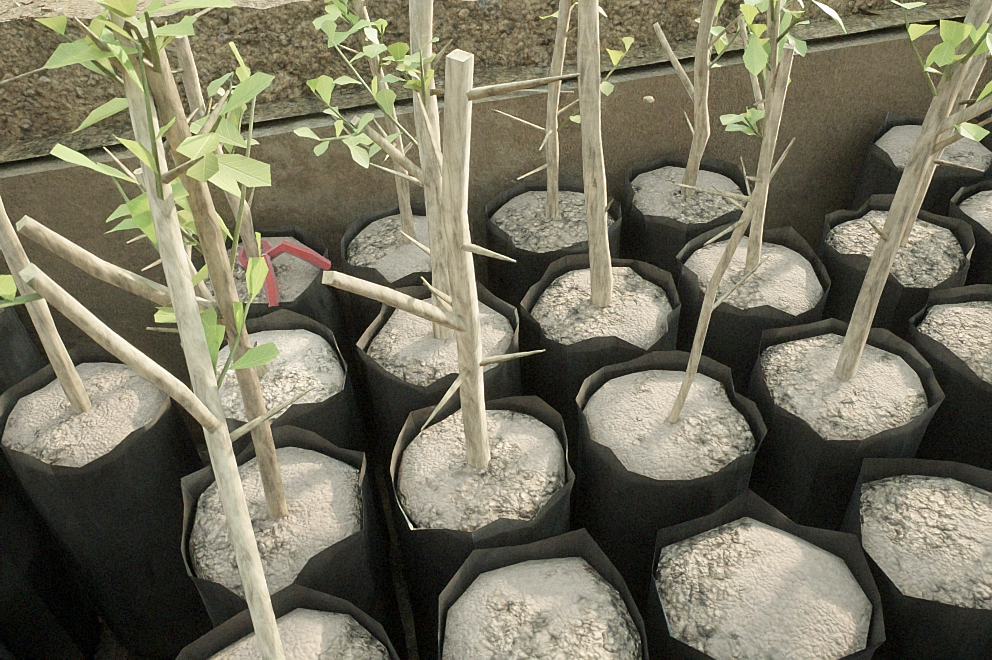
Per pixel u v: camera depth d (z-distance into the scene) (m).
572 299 0.468
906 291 0.467
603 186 0.417
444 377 0.417
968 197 0.546
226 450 0.240
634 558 0.411
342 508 0.367
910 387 0.409
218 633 0.311
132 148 0.189
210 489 0.379
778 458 0.413
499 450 0.386
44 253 0.519
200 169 0.202
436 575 0.380
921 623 0.334
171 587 0.462
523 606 0.320
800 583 0.332
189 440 0.452
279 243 0.487
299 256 0.488
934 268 0.478
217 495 0.374
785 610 0.323
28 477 0.400
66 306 0.165
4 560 0.436
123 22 0.191
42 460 0.396
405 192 0.492
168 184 0.208
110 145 0.511
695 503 0.379
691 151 0.523
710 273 0.481
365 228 0.535
